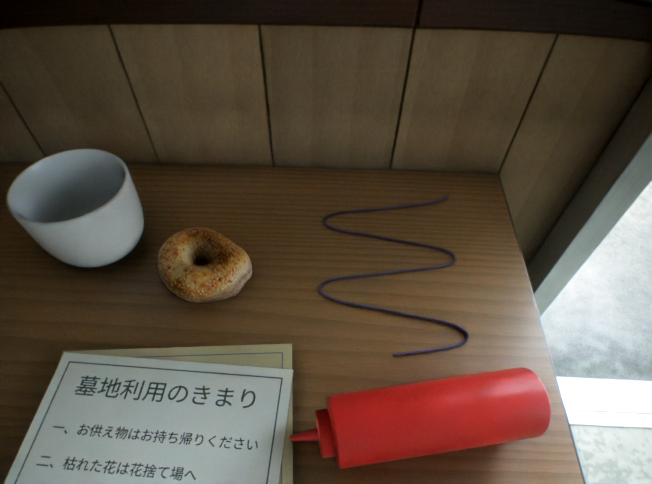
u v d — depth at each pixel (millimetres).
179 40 399
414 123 461
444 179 497
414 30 385
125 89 443
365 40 392
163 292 407
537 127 456
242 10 371
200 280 371
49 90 446
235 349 360
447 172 505
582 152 479
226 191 486
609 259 1398
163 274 385
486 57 398
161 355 357
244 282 401
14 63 422
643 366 1182
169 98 449
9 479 301
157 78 431
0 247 441
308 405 345
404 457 293
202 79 430
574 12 357
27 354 371
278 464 307
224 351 359
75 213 440
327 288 409
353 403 287
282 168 508
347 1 361
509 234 448
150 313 394
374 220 459
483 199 478
